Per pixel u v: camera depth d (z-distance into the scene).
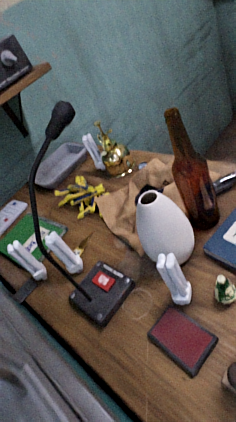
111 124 1.359
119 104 1.364
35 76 0.783
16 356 0.299
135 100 1.431
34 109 1.077
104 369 0.480
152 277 0.569
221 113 2.053
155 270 0.578
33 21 1.001
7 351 0.290
